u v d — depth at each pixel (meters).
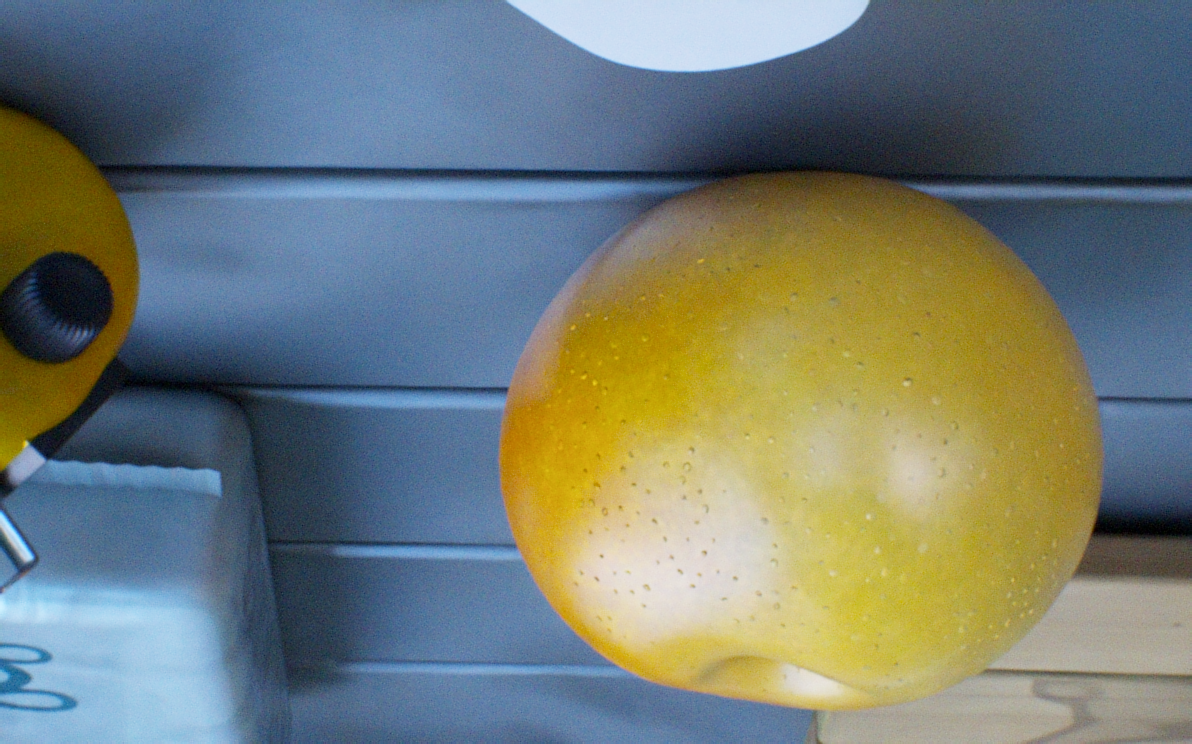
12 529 0.301
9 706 0.406
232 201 0.331
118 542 0.367
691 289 0.286
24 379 0.291
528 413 0.299
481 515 0.434
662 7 0.247
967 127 0.307
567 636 0.493
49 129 0.309
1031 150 0.312
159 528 0.368
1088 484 0.297
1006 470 0.283
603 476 0.287
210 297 0.358
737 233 0.290
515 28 0.290
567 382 0.292
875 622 0.283
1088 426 0.297
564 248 0.341
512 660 0.508
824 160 0.316
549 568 0.302
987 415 0.281
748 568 0.281
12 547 0.304
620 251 0.300
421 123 0.311
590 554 0.292
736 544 0.280
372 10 0.288
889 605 0.282
